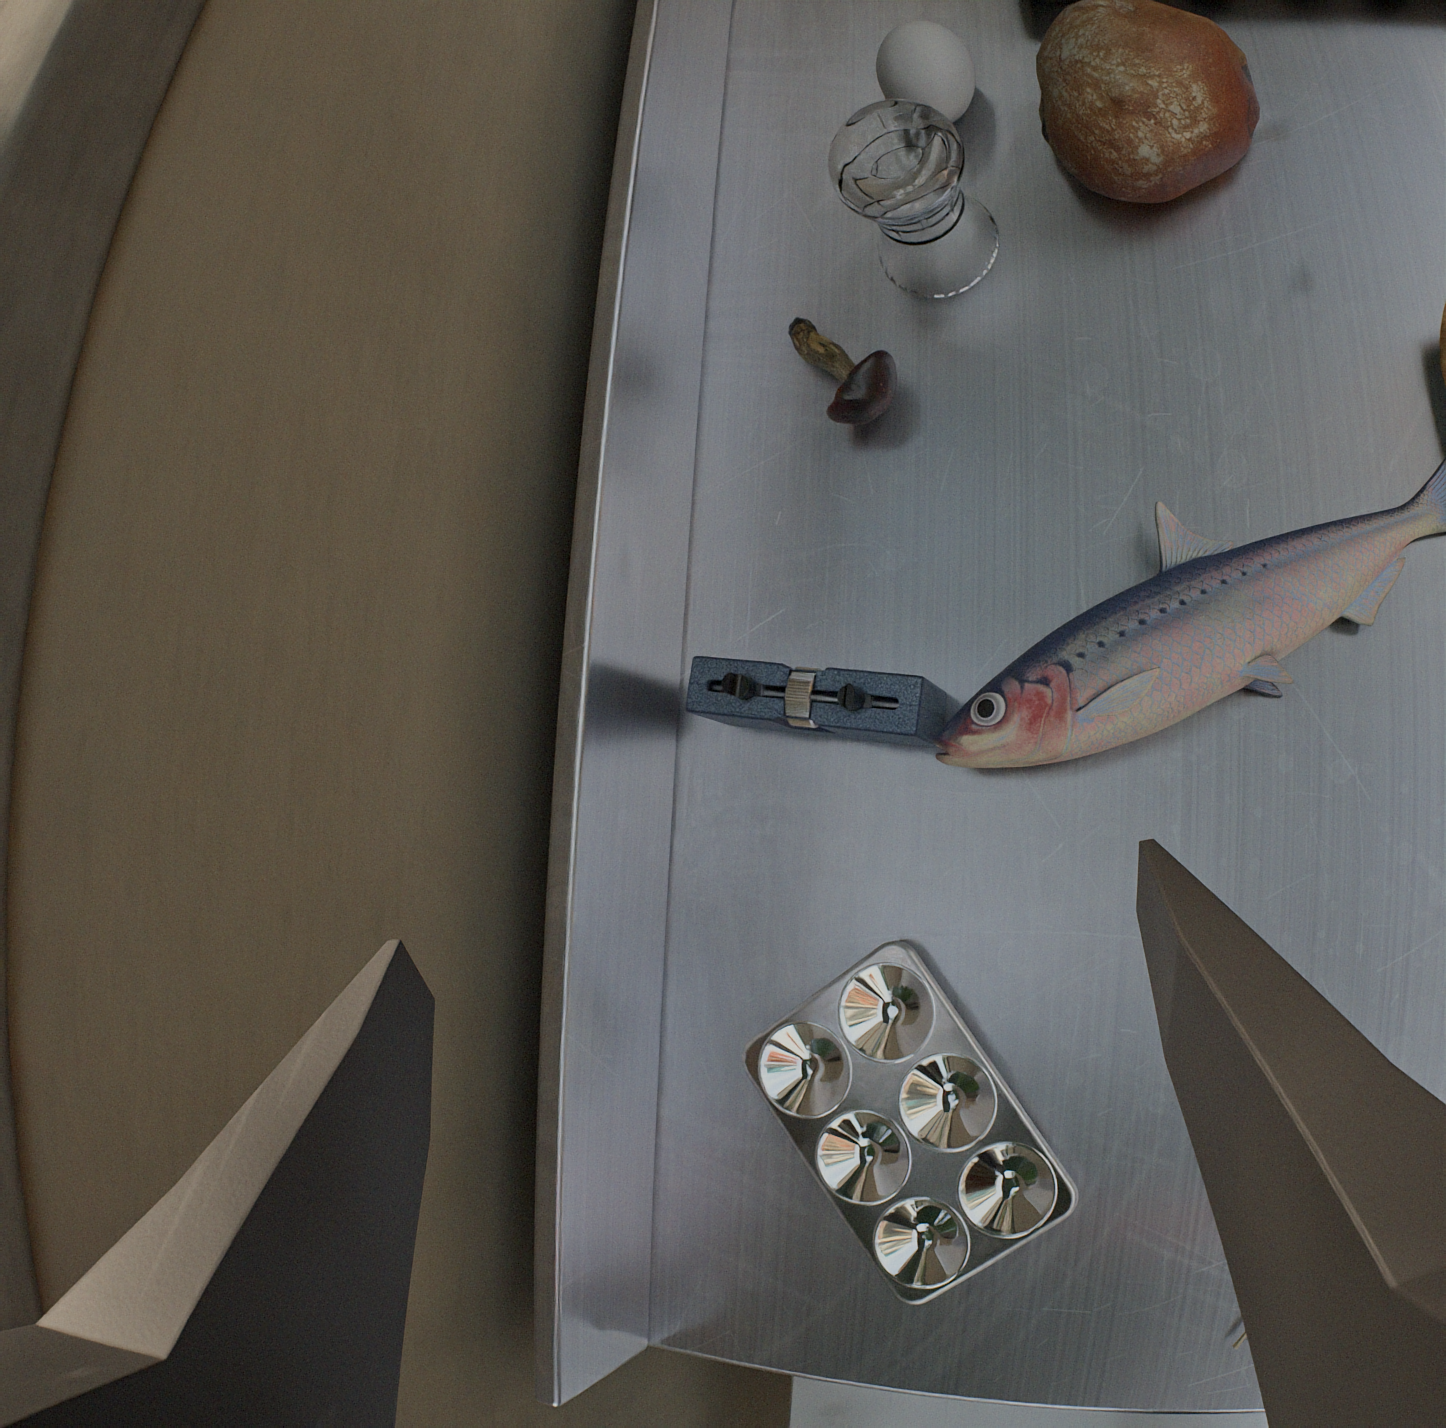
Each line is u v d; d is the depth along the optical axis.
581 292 0.504
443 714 0.417
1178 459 0.430
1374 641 0.392
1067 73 0.413
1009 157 0.474
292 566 0.342
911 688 0.416
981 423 0.462
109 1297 0.074
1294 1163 0.075
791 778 0.471
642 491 0.461
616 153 0.454
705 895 0.478
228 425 0.313
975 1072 0.417
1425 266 0.398
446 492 0.416
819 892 0.460
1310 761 0.396
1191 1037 0.096
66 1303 0.073
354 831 0.370
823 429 0.488
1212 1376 0.369
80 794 0.264
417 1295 0.383
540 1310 0.392
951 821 0.444
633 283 0.450
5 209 0.212
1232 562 0.397
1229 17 0.442
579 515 0.432
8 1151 0.215
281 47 0.311
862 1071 0.432
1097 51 0.401
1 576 0.227
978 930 0.434
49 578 0.253
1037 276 0.462
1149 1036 0.404
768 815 0.472
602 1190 0.425
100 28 0.225
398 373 0.387
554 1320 0.389
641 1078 0.457
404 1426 0.363
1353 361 0.407
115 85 0.237
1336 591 0.384
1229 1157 0.090
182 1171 0.286
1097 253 0.453
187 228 0.288
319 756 0.354
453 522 0.421
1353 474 0.403
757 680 0.439
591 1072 0.420
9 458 0.227
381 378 0.379
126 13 0.233
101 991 0.266
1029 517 0.450
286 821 0.339
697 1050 0.469
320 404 0.351
